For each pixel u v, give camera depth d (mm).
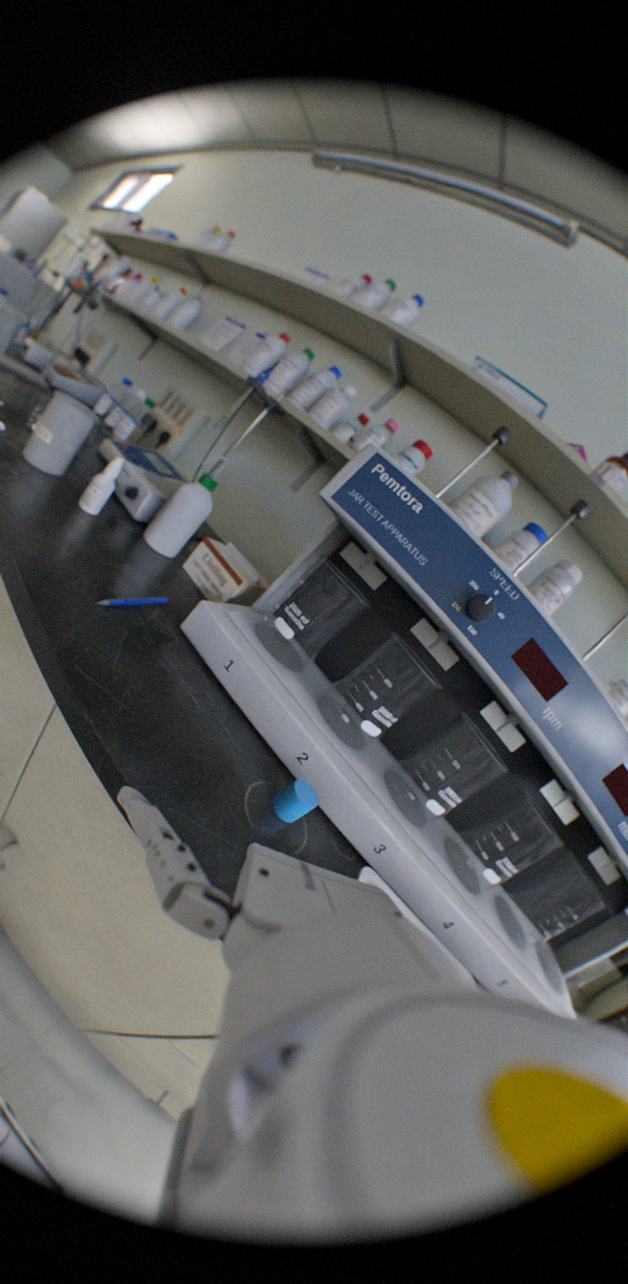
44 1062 393
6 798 382
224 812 302
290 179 772
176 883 106
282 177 781
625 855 308
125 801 182
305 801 345
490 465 724
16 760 353
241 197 857
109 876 304
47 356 816
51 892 368
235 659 432
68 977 412
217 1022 280
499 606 352
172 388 955
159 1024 326
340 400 701
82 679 279
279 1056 62
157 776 274
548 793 407
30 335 947
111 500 582
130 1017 354
